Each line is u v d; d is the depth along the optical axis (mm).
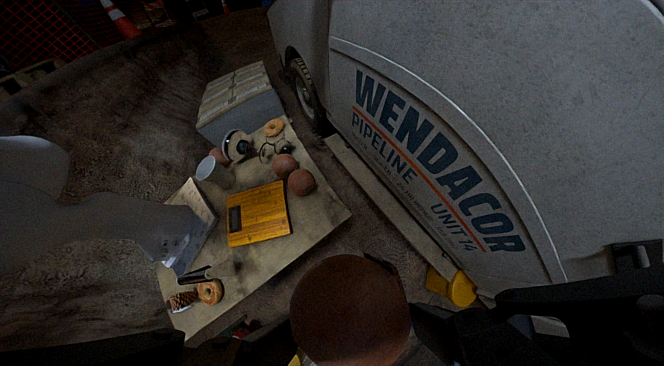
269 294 638
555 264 144
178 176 406
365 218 1120
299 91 1076
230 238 212
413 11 139
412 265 1025
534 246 196
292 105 1467
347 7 199
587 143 63
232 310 451
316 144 1304
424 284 962
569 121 76
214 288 137
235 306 478
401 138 417
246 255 224
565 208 116
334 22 260
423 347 654
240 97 658
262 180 320
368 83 364
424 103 273
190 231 165
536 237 183
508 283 324
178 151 444
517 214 219
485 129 203
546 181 139
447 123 261
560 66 55
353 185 1219
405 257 1047
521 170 177
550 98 86
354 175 830
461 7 93
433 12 123
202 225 191
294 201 325
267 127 366
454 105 223
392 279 57
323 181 370
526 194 181
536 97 102
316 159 1236
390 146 488
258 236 243
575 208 98
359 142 659
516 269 270
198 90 805
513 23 65
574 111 65
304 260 852
